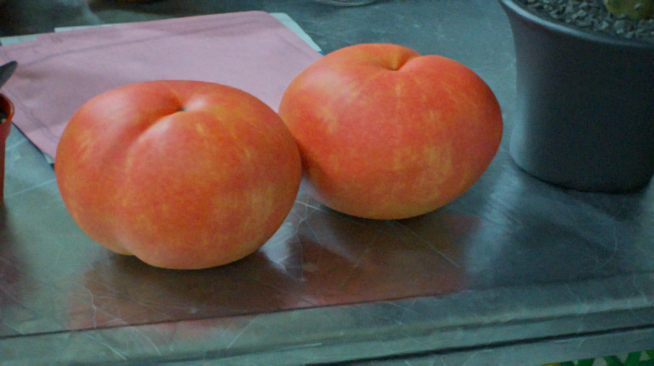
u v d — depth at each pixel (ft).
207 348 1.155
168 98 1.279
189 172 1.202
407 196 1.372
